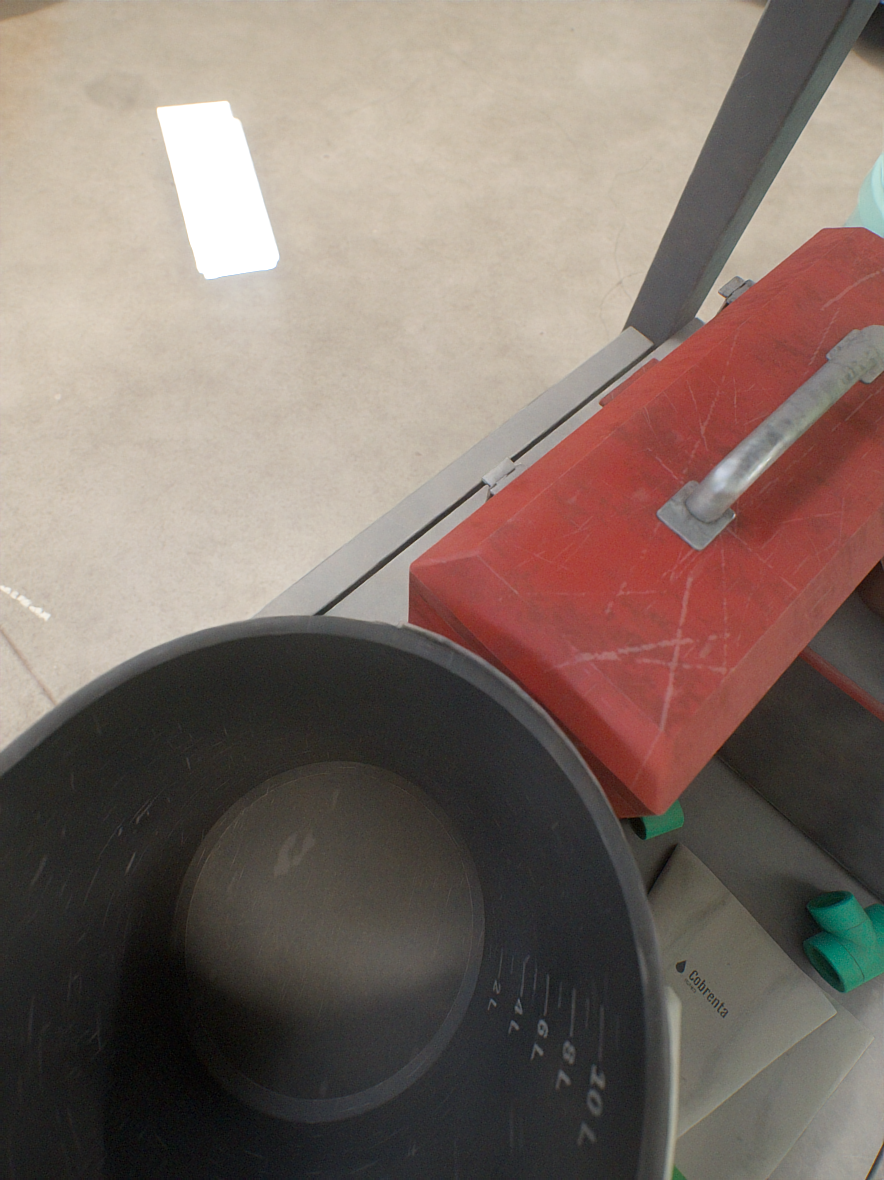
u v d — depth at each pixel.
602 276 1.037
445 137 1.163
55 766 0.300
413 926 0.446
